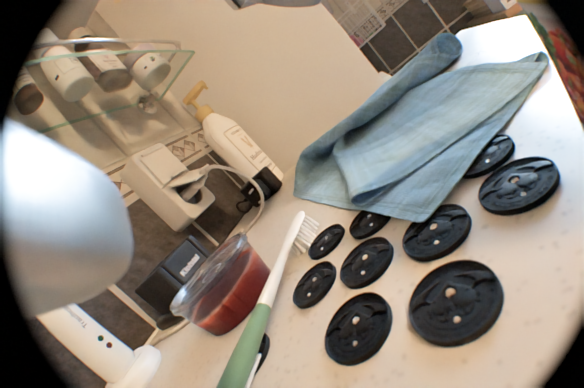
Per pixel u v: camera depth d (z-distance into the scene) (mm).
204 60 495
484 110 127
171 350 192
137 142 403
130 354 183
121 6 472
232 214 478
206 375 126
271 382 91
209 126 434
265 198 398
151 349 192
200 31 472
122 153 371
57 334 157
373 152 205
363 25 1165
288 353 98
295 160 550
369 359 71
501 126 107
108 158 348
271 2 154
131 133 403
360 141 261
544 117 93
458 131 130
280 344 106
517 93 115
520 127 100
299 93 490
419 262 87
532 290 53
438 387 52
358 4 1020
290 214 254
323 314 102
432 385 54
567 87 62
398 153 167
